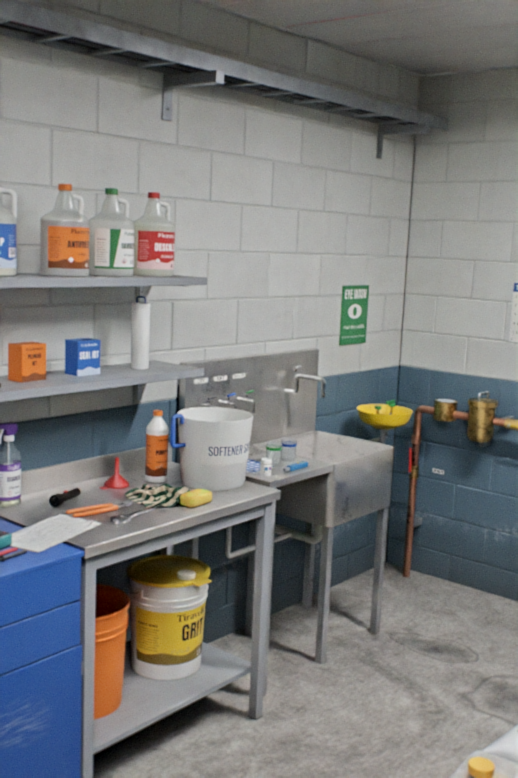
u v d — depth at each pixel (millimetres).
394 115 4247
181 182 3567
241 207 3865
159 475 3357
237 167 3805
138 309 3270
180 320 3667
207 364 3769
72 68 3098
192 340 3738
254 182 3901
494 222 4625
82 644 2722
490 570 4827
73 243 2930
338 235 4436
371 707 3589
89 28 2841
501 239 4606
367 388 4834
